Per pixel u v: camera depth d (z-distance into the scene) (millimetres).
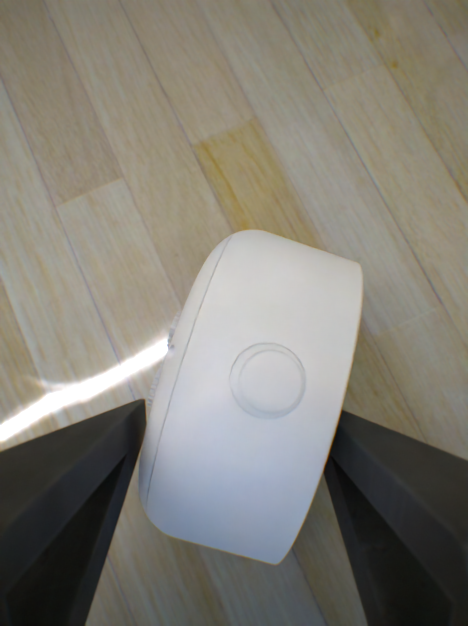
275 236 145
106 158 226
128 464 129
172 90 232
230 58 235
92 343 210
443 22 236
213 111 229
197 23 239
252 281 122
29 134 229
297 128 227
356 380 205
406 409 203
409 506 82
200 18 239
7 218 221
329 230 218
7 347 210
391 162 223
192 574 192
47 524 83
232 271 124
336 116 228
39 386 207
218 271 126
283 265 129
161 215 220
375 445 104
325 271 131
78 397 206
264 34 237
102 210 221
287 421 112
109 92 232
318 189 221
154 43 237
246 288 121
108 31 239
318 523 195
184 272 215
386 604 97
